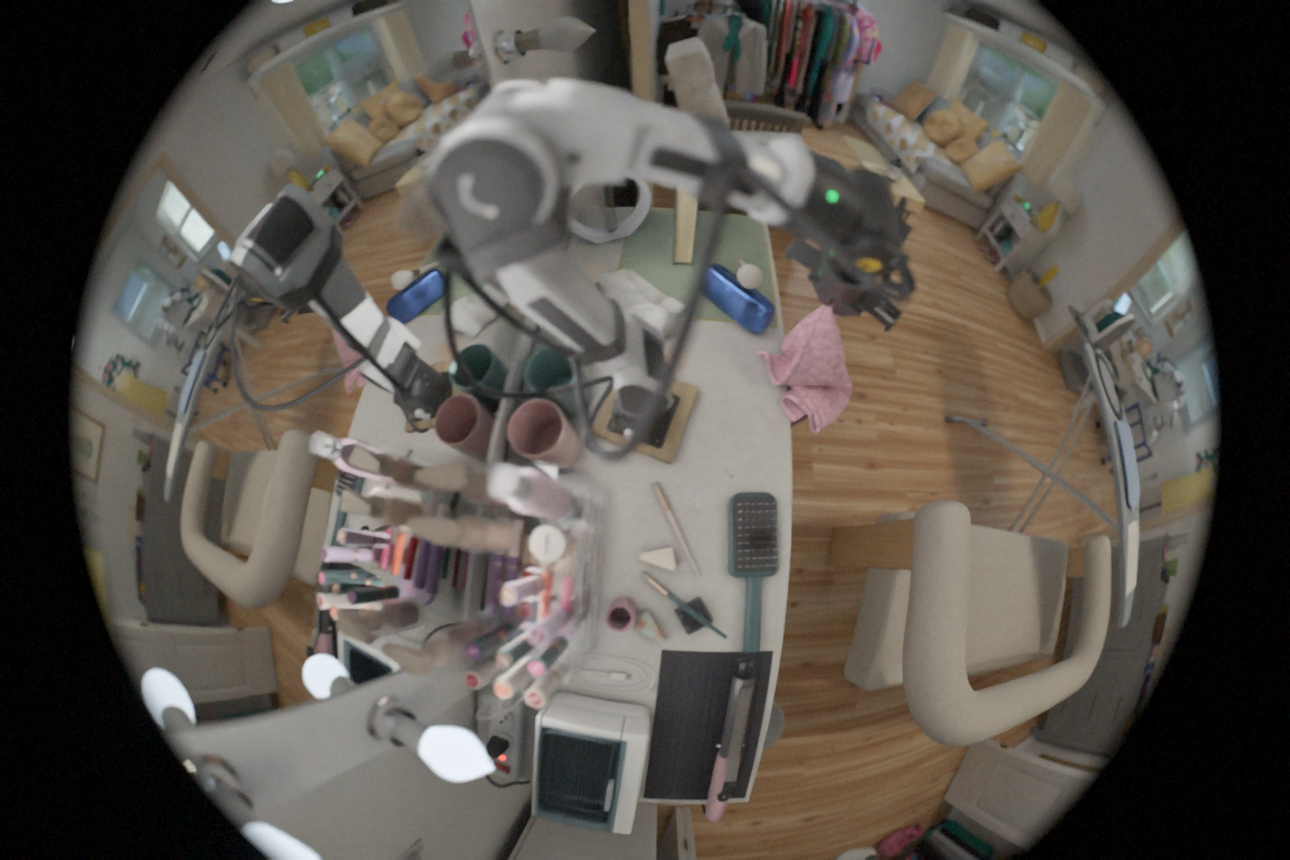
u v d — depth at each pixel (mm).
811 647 992
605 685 385
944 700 345
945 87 1427
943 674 374
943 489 1156
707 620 405
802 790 737
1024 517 1042
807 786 742
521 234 145
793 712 899
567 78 465
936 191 1703
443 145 92
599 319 270
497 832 304
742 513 448
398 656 187
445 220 127
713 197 155
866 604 769
